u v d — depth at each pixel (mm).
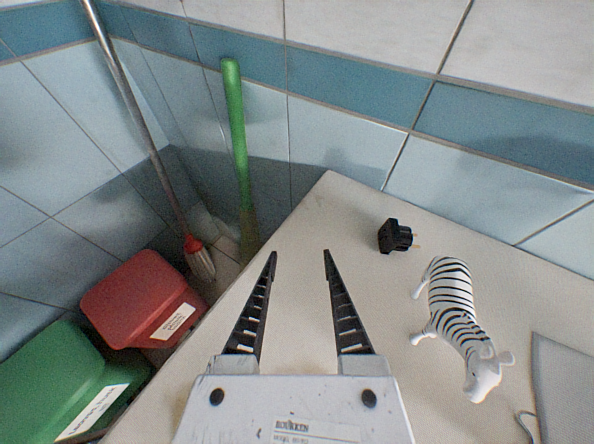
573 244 278
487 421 208
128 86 493
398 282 285
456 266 215
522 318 260
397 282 285
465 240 321
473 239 322
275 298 274
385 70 259
